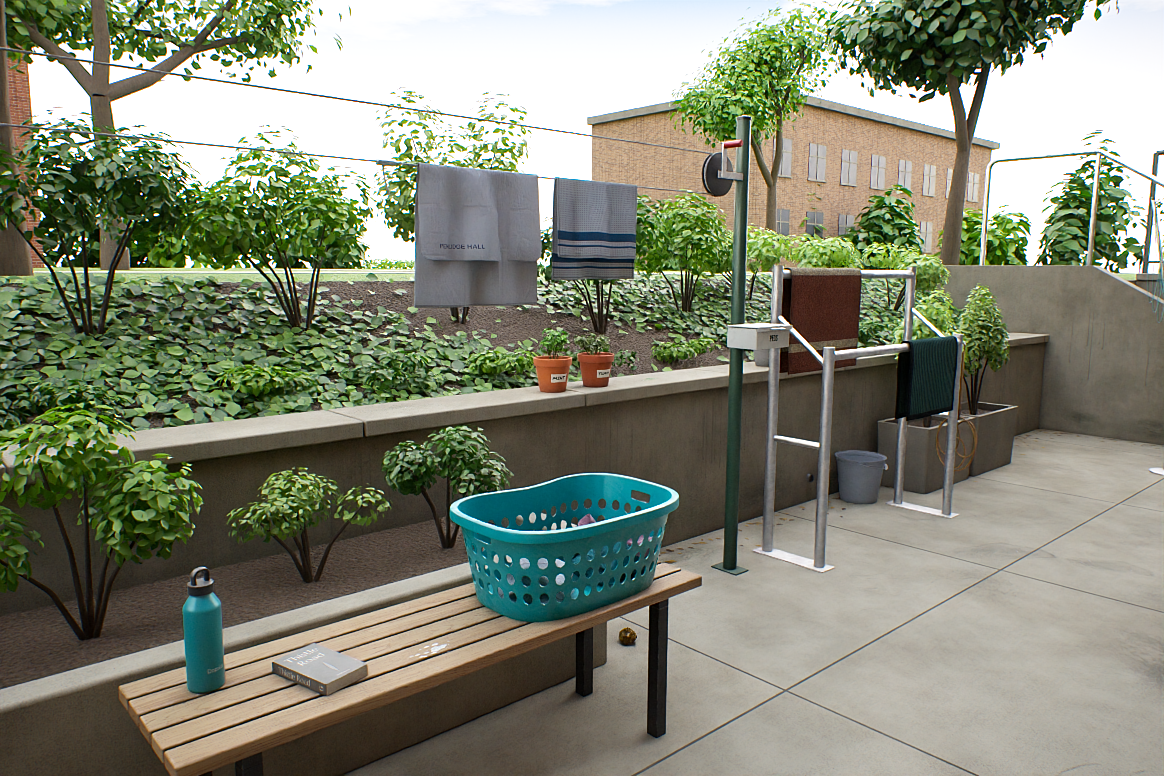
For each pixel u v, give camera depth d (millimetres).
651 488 2443
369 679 1800
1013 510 4666
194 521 2551
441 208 2528
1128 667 2822
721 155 3367
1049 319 6968
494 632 2021
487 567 2316
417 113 3929
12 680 1895
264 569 2599
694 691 2643
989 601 3378
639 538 2328
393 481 2622
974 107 12434
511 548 2026
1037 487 5166
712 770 2227
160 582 2487
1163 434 6438
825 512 3697
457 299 2619
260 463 2667
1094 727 2449
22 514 2250
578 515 2535
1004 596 3431
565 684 2683
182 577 2528
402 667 1853
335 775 2178
